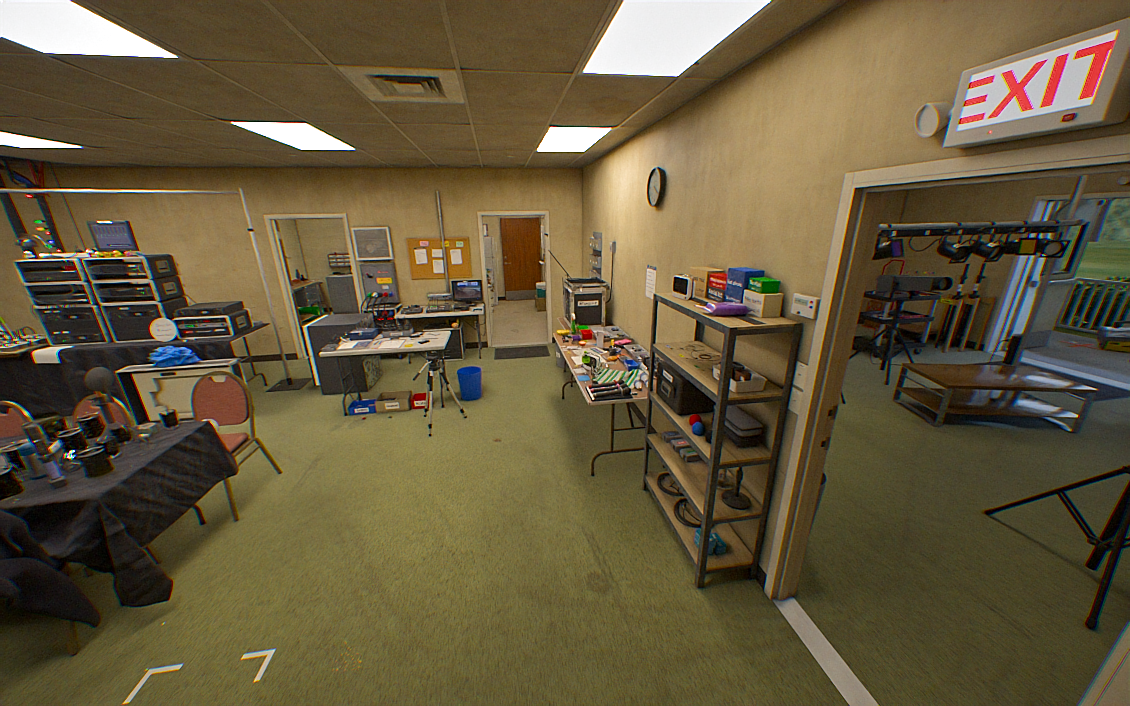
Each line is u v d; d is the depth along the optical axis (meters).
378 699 1.695
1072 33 0.896
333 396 4.699
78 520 1.877
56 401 4.079
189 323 4.230
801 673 1.762
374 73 2.045
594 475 3.156
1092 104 0.835
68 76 2.004
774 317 1.859
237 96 2.357
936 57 1.169
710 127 2.388
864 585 2.176
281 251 5.647
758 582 2.201
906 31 1.247
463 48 1.771
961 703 1.644
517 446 3.583
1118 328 5.696
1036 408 3.762
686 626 1.974
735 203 2.191
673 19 1.549
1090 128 0.879
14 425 2.470
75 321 4.058
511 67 1.998
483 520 2.701
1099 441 3.495
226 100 2.422
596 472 3.193
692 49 1.827
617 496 2.912
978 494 2.864
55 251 5.126
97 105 2.479
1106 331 5.741
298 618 2.050
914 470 3.145
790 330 1.755
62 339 4.088
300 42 1.686
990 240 3.746
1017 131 0.956
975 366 4.066
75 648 1.897
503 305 9.647
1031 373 3.864
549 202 5.892
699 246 2.612
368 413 4.257
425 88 2.347
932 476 3.070
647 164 3.392
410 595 2.166
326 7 1.413
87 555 1.898
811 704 1.650
